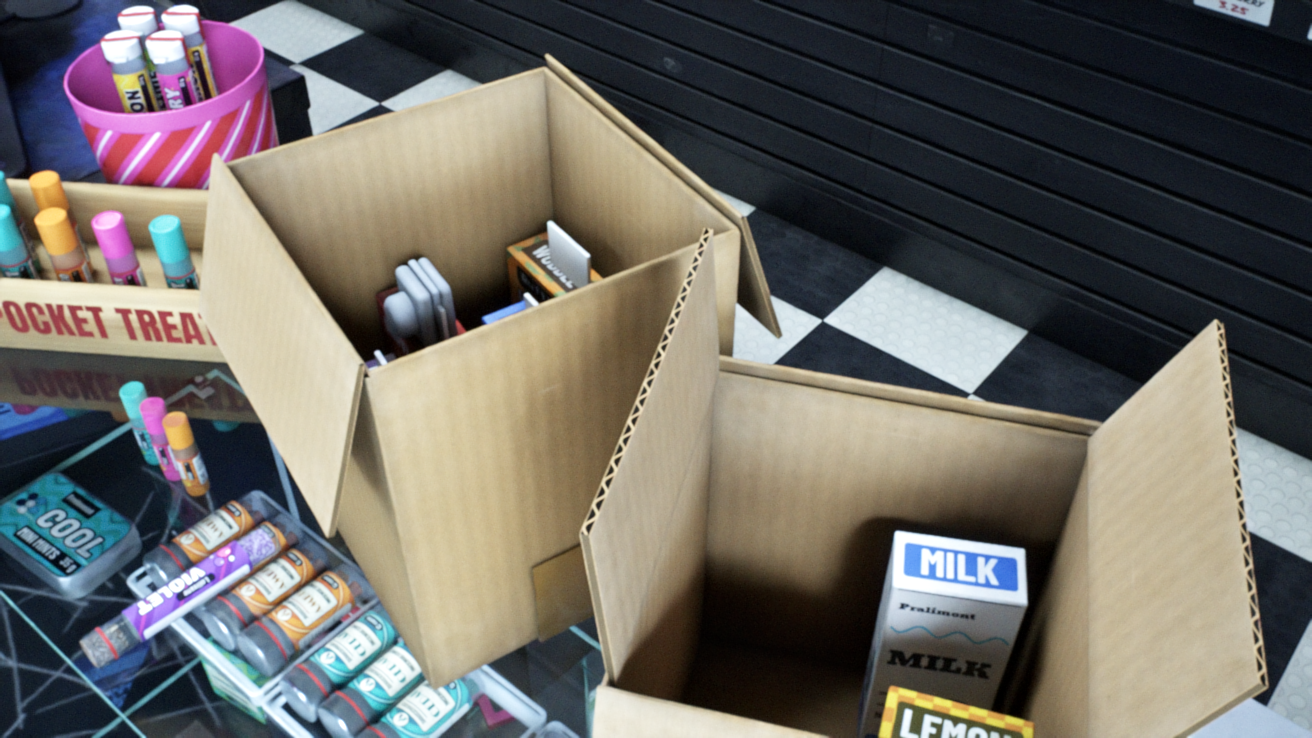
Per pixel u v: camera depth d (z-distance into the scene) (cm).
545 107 55.4
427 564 46.1
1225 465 31.9
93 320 65.5
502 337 41.5
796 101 224.4
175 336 65.7
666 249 50.3
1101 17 180.0
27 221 73.2
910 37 201.4
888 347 213.5
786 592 49.7
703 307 38.5
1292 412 191.0
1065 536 42.1
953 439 42.0
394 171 52.8
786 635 51.6
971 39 194.2
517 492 46.7
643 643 37.5
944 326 217.9
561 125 54.6
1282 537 181.6
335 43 297.2
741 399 43.3
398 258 55.7
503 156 55.6
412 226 55.1
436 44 285.5
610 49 249.1
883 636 43.0
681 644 46.5
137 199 71.3
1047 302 210.8
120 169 71.8
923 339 215.2
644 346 45.8
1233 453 32.0
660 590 39.0
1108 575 34.9
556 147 56.0
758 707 50.4
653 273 43.8
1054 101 192.2
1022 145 198.3
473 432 43.4
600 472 48.8
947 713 37.5
